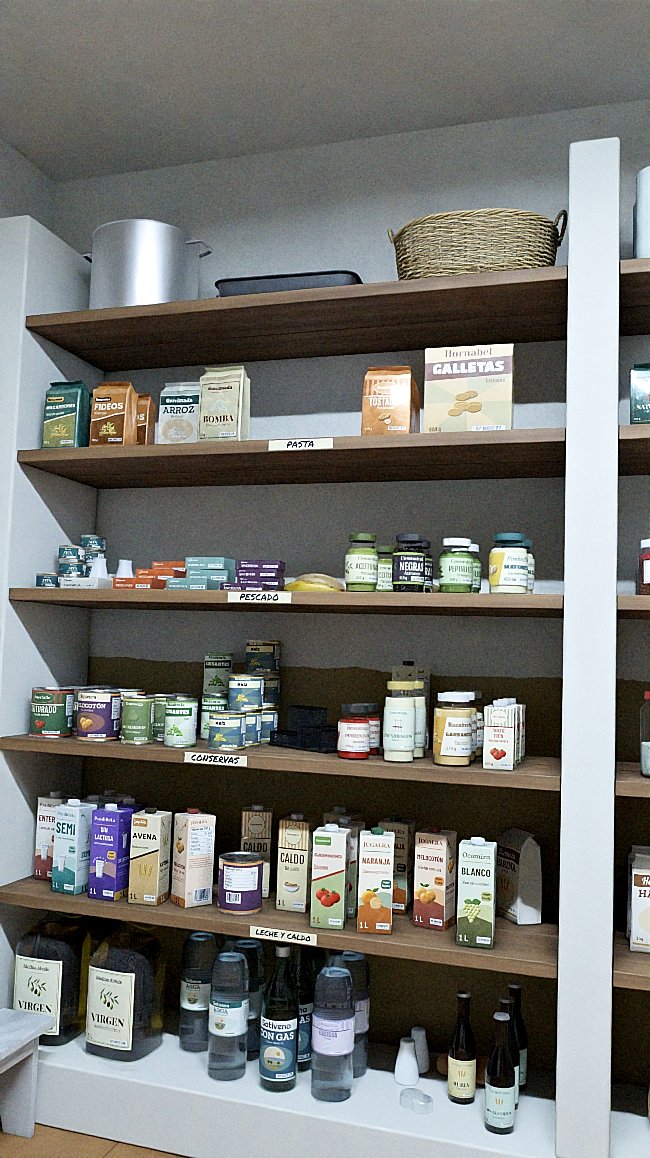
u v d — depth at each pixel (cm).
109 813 214.1
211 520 251.8
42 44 212.9
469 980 220.9
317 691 238.5
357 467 219.7
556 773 186.2
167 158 260.9
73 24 205.8
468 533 229.9
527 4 194.5
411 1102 192.4
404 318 214.8
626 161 225.7
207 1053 215.9
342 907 196.1
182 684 250.4
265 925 197.6
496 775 185.2
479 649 226.7
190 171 263.0
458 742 191.5
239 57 215.5
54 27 207.0
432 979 223.6
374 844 195.5
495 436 191.0
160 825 210.8
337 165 249.2
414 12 198.3
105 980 211.7
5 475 226.0
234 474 233.5
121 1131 201.2
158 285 227.7
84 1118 204.2
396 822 213.1
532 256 220.8
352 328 222.8
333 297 204.6
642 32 201.7
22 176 261.7
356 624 236.8
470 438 192.6
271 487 247.2
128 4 198.8
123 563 236.2
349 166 248.1
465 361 199.5
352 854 206.2
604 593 180.9
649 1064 207.3
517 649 223.9
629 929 196.5
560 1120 175.2
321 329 223.9
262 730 227.5
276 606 212.0
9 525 224.8
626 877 212.2
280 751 210.4
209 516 252.1
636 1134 184.8
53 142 254.4
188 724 212.2
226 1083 201.2
